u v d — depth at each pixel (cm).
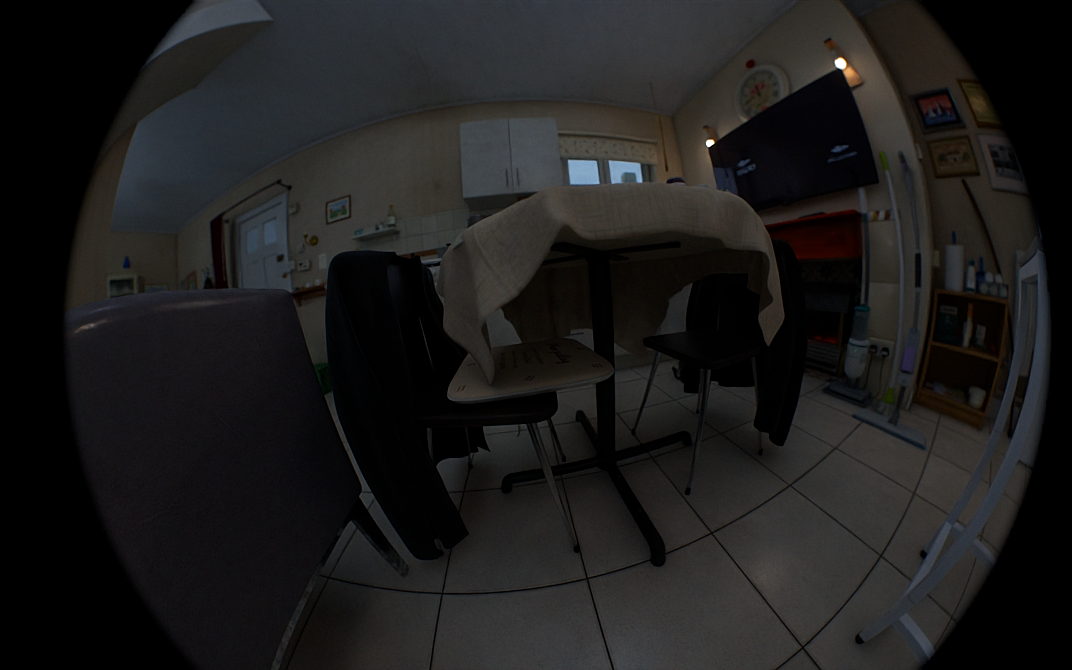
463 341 43.8
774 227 116.4
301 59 51.0
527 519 58.2
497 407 41.9
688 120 168.2
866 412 59.7
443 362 68.1
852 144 50.3
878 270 61.4
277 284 157.0
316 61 59.7
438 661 19.6
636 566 40.8
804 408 82.6
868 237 59.5
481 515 59.6
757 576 29.2
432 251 181.7
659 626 26.1
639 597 33.3
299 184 141.1
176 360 7.1
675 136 192.5
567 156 181.2
